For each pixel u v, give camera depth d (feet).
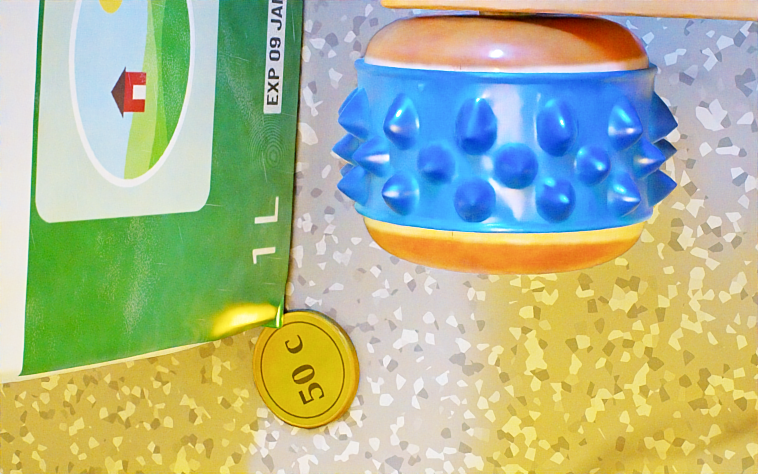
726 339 1.119
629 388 1.152
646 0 0.787
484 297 1.194
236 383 1.288
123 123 1.068
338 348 1.238
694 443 1.134
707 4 0.776
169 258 1.123
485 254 0.818
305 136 1.246
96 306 1.065
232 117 1.167
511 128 0.804
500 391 1.194
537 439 1.184
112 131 1.060
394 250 0.848
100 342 1.071
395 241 0.841
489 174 0.808
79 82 1.030
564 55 0.806
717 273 1.119
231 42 1.159
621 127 0.816
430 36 0.819
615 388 1.156
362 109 0.845
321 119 1.239
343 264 1.240
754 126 1.100
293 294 1.261
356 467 1.249
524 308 1.181
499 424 1.196
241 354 1.284
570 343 1.168
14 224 0.992
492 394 1.196
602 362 1.159
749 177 1.104
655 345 1.141
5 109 0.977
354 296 1.238
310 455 1.265
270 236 1.223
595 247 0.828
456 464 1.213
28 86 0.992
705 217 1.119
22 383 1.379
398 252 0.846
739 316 1.114
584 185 0.815
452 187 0.813
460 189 0.807
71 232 1.037
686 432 1.136
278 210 1.229
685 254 1.127
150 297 1.111
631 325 1.148
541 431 1.182
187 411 1.310
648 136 0.846
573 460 1.173
